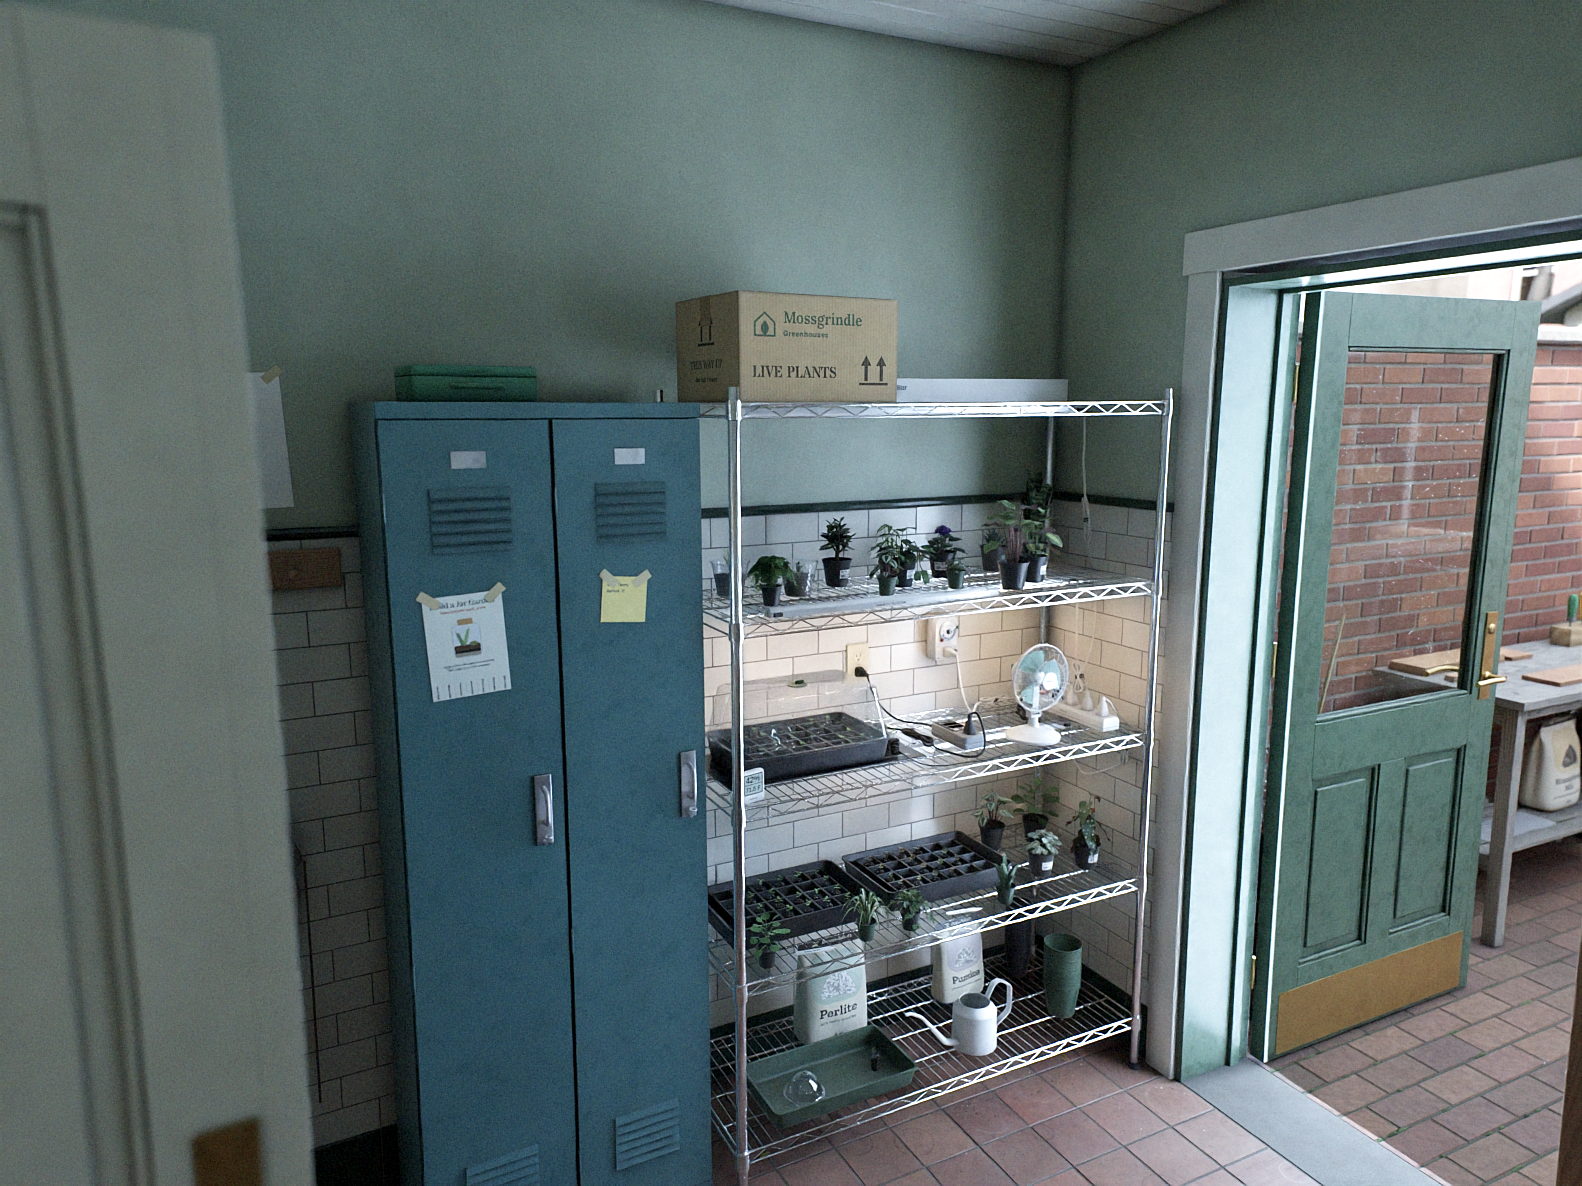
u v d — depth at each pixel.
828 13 2.522
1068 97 2.946
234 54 2.054
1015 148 2.892
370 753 2.351
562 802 2.093
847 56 2.628
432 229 2.254
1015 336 2.986
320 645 2.272
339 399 2.220
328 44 2.122
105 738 0.843
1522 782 4.038
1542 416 4.172
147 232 0.803
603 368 2.463
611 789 2.136
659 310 2.504
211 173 0.815
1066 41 2.728
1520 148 1.969
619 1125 2.251
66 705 0.837
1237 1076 2.917
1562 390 4.206
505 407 1.932
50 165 0.772
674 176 2.474
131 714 0.844
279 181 2.116
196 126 0.807
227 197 0.822
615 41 2.370
